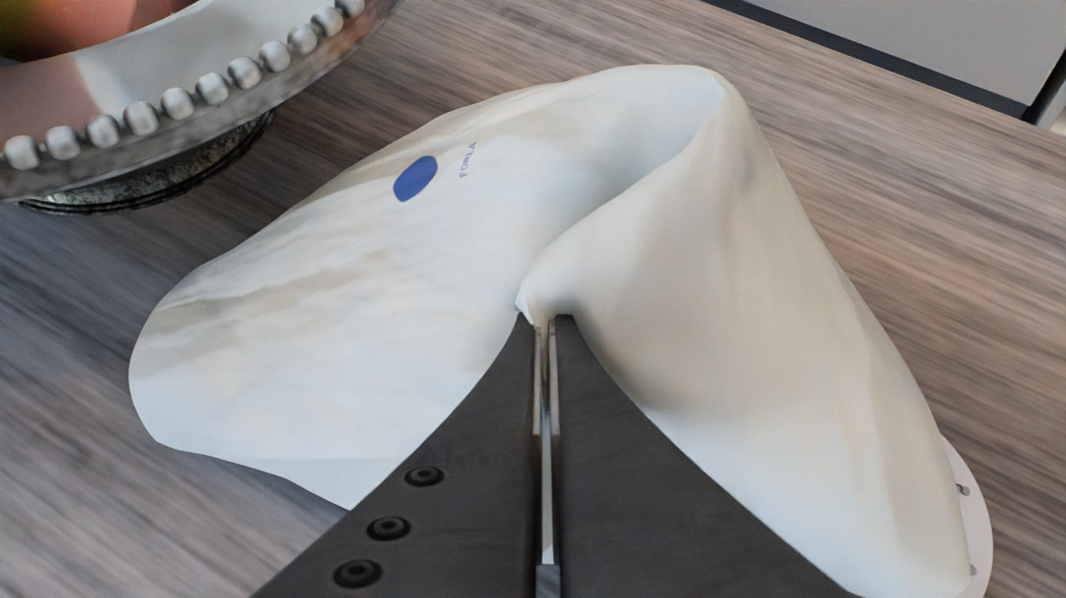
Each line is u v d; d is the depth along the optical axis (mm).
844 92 358
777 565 95
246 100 222
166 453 263
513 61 366
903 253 310
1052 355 287
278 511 253
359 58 366
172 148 217
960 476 250
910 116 350
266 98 226
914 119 350
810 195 325
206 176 324
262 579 242
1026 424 272
